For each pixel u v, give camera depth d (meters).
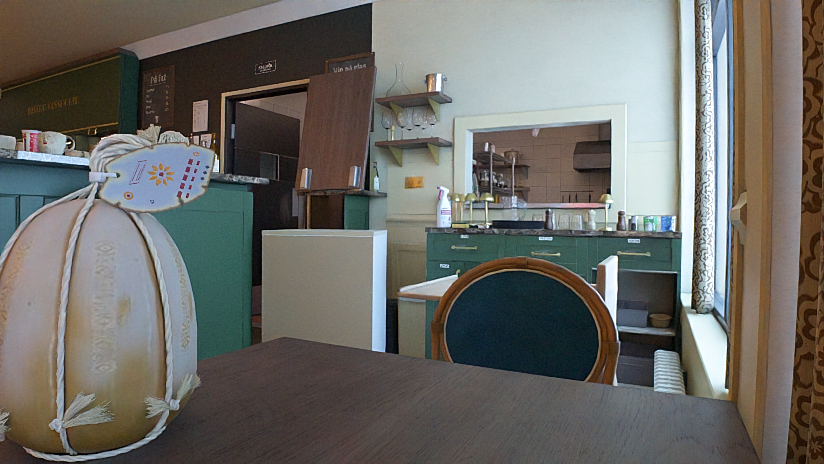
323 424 0.492
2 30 4.473
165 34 4.666
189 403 0.538
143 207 0.433
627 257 2.458
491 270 1.079
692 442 0.451
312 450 0.434
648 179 2.842
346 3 3.799
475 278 1.093
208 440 0.447
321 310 2.540
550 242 2.632
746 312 0.681
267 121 4.849
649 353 2.763
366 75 3.493
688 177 2.664
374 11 3.706
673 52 2.779
